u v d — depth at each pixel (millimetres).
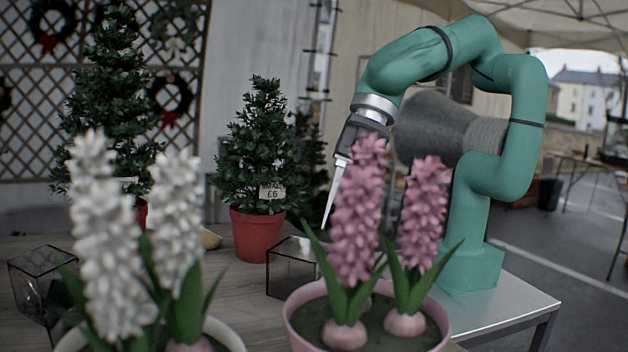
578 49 4242
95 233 187
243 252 656
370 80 588
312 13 3019
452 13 3910
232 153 640
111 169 246
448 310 688
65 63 1902
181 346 277
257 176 593
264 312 513
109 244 193
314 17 3031
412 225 358
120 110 475
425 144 1959
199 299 265
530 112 630
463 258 753
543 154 7934
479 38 663
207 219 2713
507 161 651
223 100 2769
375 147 382
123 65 469
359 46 3377
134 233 207
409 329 375
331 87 3300
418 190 360
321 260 309
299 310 402
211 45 2607
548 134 7895
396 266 357
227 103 2793
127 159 528
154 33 2160
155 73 2307
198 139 2620
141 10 2132
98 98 466
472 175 730
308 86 3126
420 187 361
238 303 524
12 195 1925
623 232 2414
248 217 629
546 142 7910
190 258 266
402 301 376
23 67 1723
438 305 427
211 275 591
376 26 3423
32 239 557
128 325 203
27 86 1868
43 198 2091
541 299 750
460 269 759
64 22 1790
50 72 1946
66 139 2115
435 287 779
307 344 326
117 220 194
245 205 592
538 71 623
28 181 1896
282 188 652
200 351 283
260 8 2756
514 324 679
